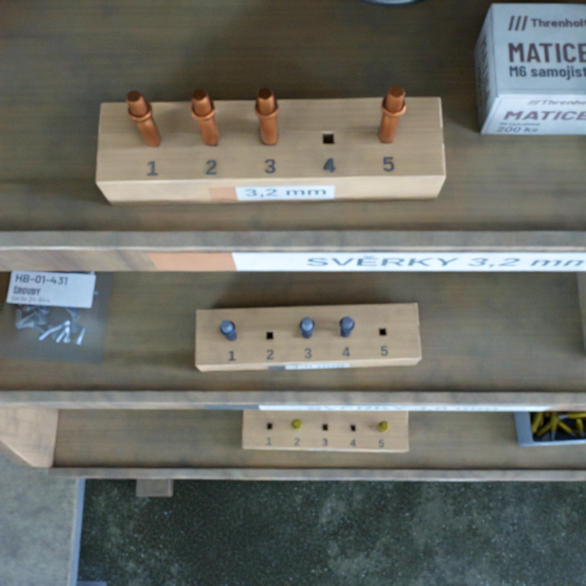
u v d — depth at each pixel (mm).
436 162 388
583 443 846
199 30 452
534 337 638
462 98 436
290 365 609
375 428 821
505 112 403
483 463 841
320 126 395
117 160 391
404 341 604
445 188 420
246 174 387
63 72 445
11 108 439
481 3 455
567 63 391
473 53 445
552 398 609
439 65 443
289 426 823
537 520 1353
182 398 614
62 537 1195
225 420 859
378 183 392
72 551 1200
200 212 418
